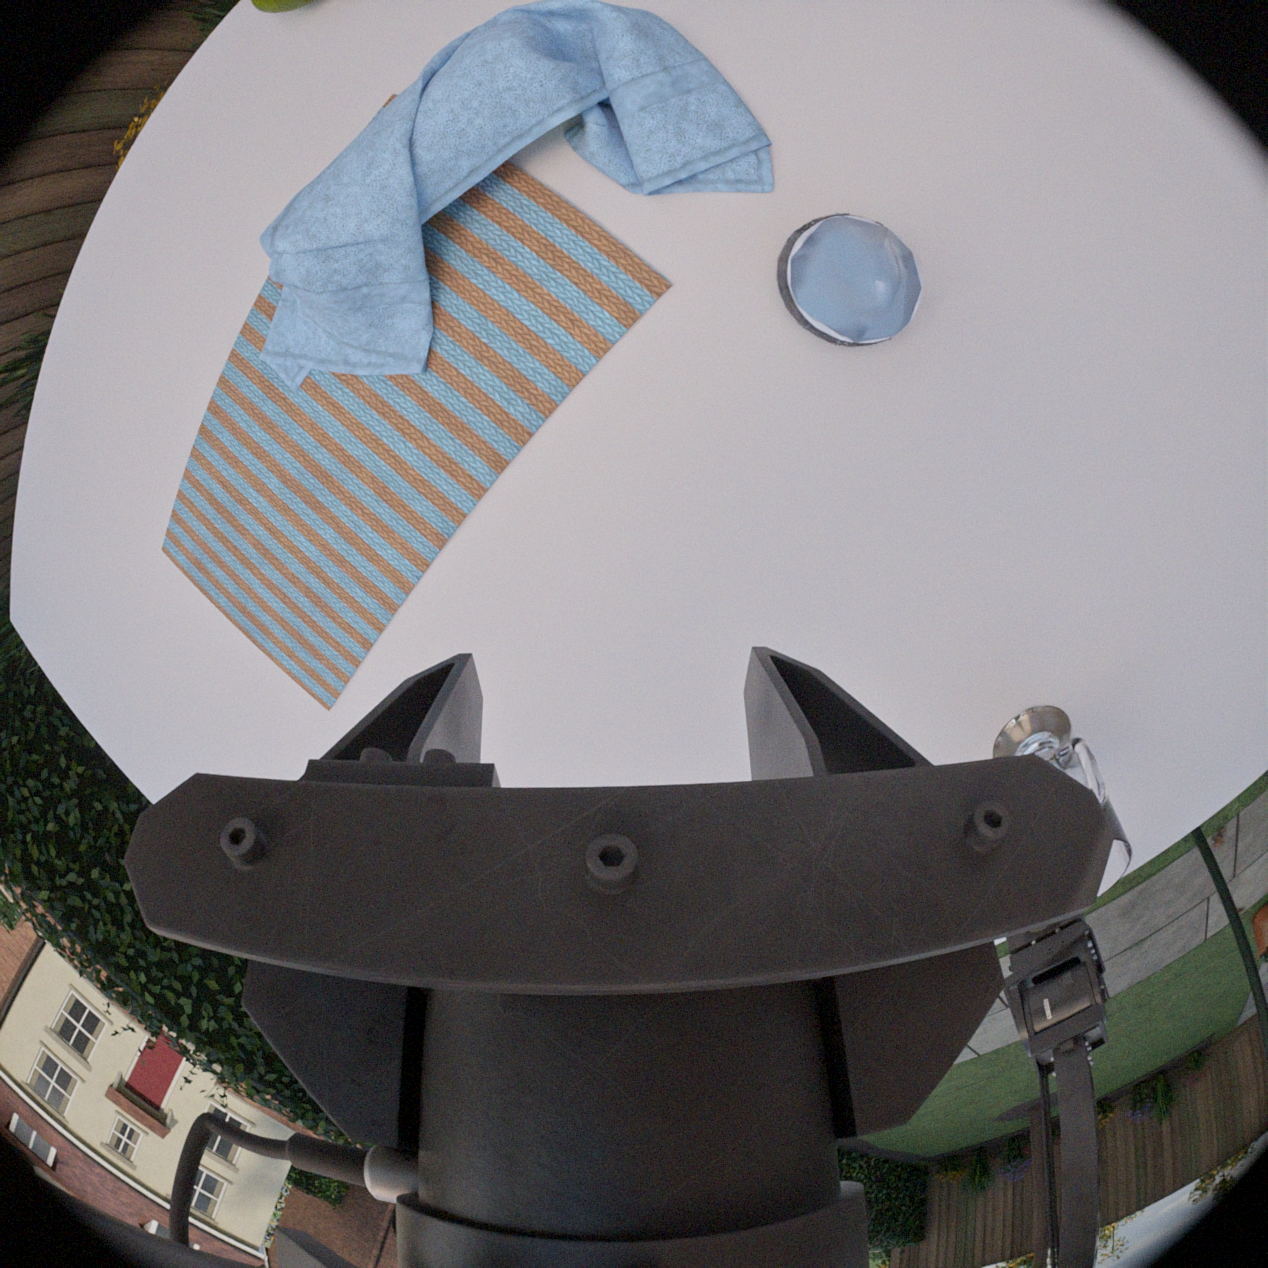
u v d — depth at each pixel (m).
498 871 0.053
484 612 0.452
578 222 0.298
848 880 0.052
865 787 0.060
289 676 0.520
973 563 0.371
